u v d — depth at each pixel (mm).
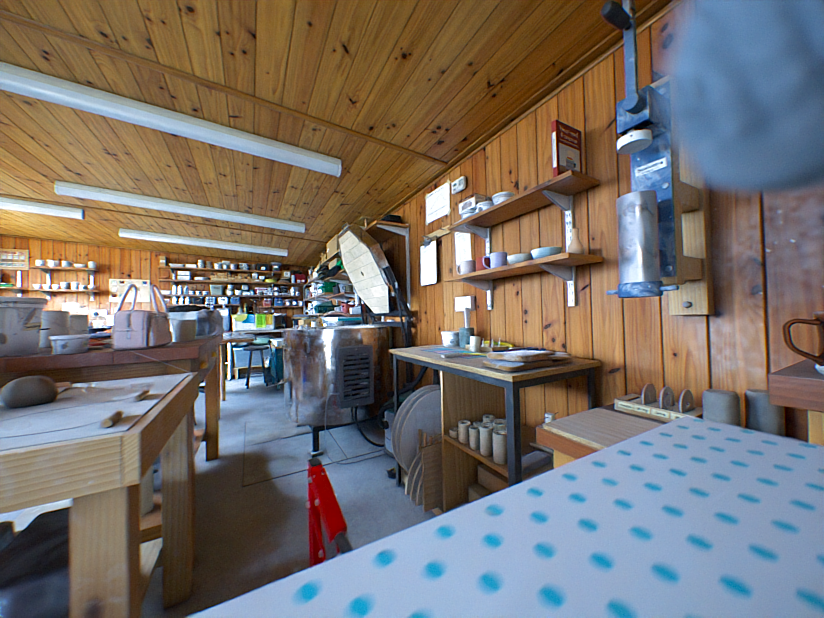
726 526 193
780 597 145
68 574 604
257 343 4858
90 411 638
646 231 701
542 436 813
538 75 1228
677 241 748
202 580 1076
